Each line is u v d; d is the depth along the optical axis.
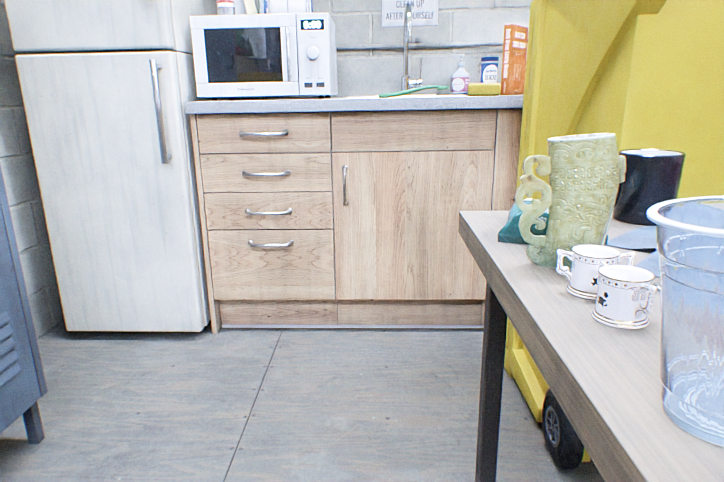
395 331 2.116
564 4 1.281
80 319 2.054
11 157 1.964
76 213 1.932
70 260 1.986
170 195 1.897
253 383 1.756
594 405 0.318
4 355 1.280
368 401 1.642
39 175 1.898
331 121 1.864
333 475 1.328
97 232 1.949
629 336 0.403
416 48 2.311
